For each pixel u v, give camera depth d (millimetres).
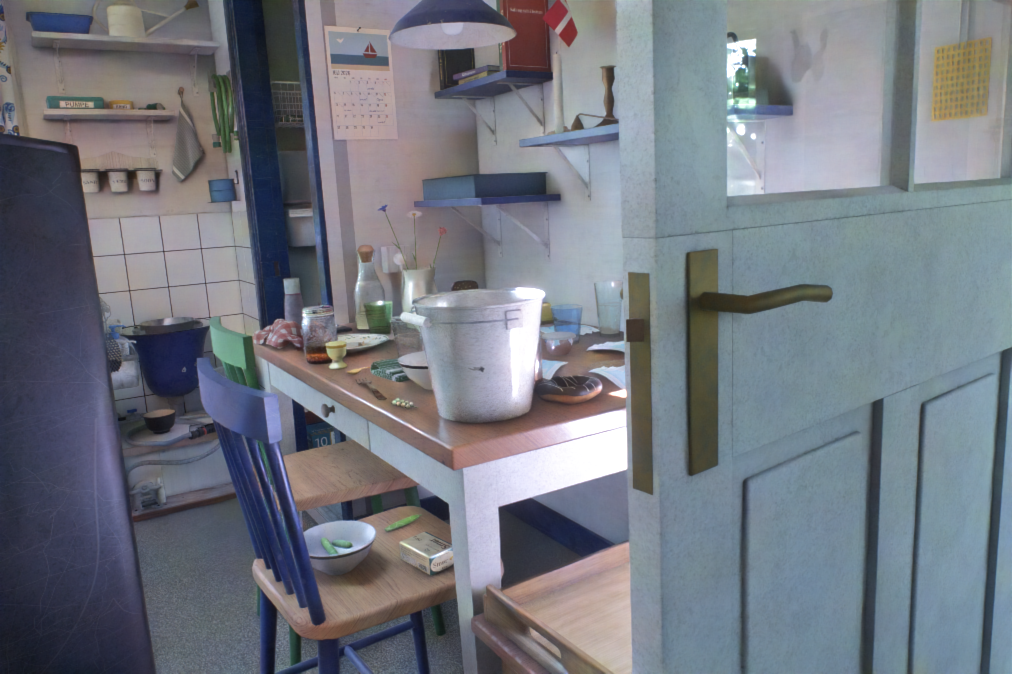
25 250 707
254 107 2976
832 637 923
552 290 2354
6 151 689
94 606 783
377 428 1537
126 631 818
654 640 718
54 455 739
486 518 1259
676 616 719
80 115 2959
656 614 710
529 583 1270
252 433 1153
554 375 1594
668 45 624
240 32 2914
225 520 2829
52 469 738
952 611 1143
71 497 756
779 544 826
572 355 1781
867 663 994
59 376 741
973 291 1043
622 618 1209
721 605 762
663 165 637
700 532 727
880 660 999
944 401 1040
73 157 746
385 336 2052
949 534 1103
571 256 2247
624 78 642
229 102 3089
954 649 1165
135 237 3227
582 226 2182
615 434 1387
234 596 2269
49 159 724
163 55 3200
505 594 1245
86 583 774
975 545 1168
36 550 728
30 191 709
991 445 1179
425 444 1248
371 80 2383
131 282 3242
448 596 1356
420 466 1377
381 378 1648
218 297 3435
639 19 620
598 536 2313
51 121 3024
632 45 629
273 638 1542
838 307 833
